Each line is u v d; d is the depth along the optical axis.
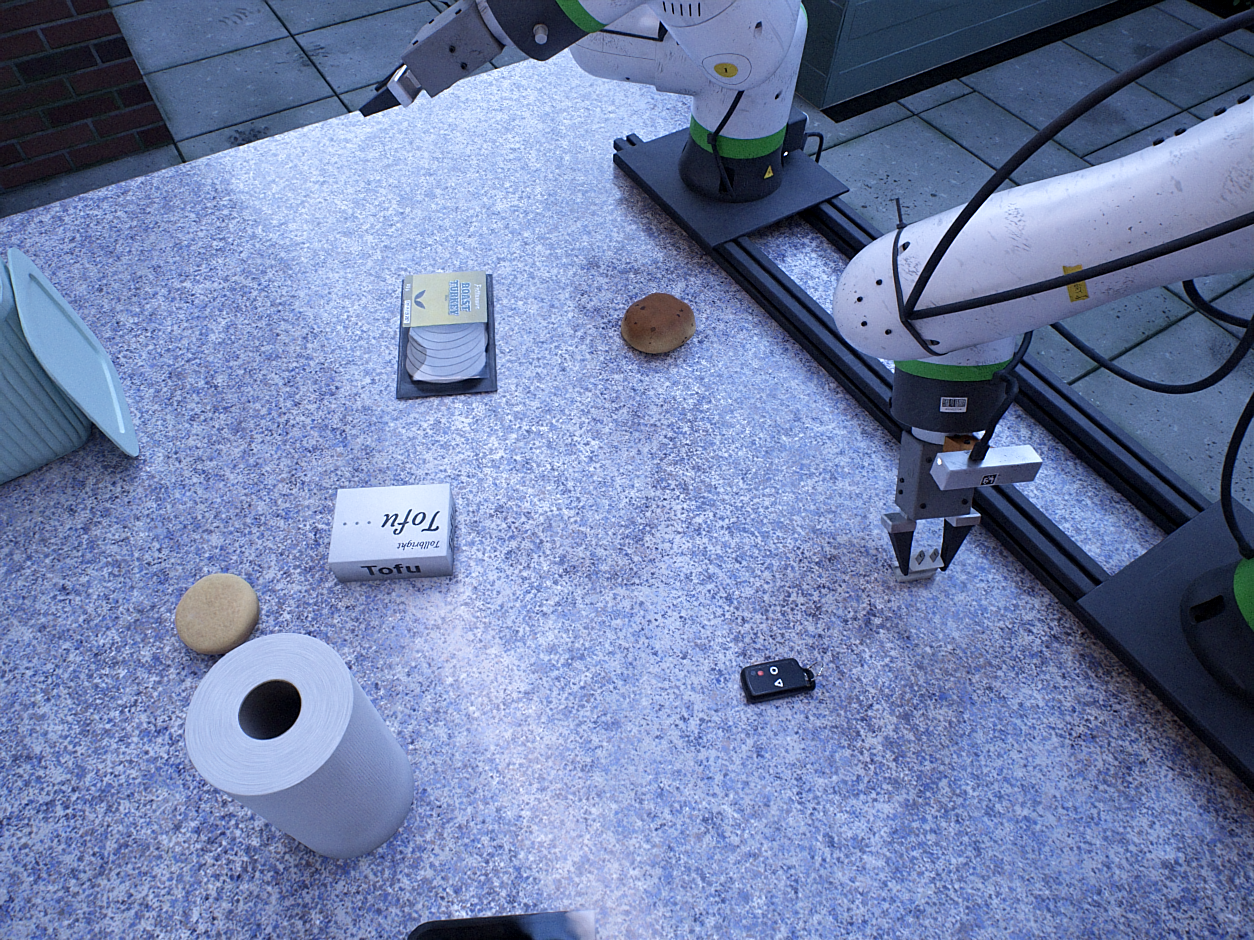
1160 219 0.488
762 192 1.161
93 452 0.948
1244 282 2.516
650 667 0.809
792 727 0.777
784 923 0.681
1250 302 2.455
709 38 0.659
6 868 0.695
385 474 0.938
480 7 0.652
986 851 0.716
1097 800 0.743
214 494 0.918
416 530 0.843
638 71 1.057
